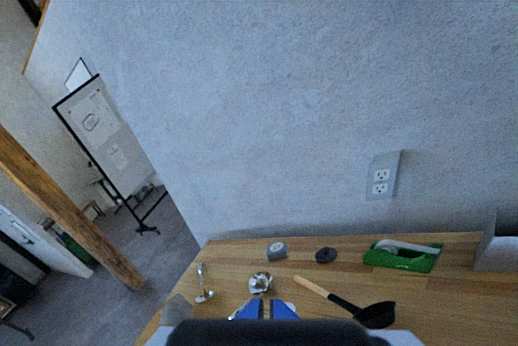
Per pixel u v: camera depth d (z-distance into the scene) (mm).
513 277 468
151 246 3646
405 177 603
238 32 543
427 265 534
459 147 510
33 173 1966
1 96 4747
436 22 403
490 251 461
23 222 3351
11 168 1858
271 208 899
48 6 3499
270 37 522
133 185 3537
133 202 5788
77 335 3135
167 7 572
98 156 3088
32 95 5085
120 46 703
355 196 704
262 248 909
